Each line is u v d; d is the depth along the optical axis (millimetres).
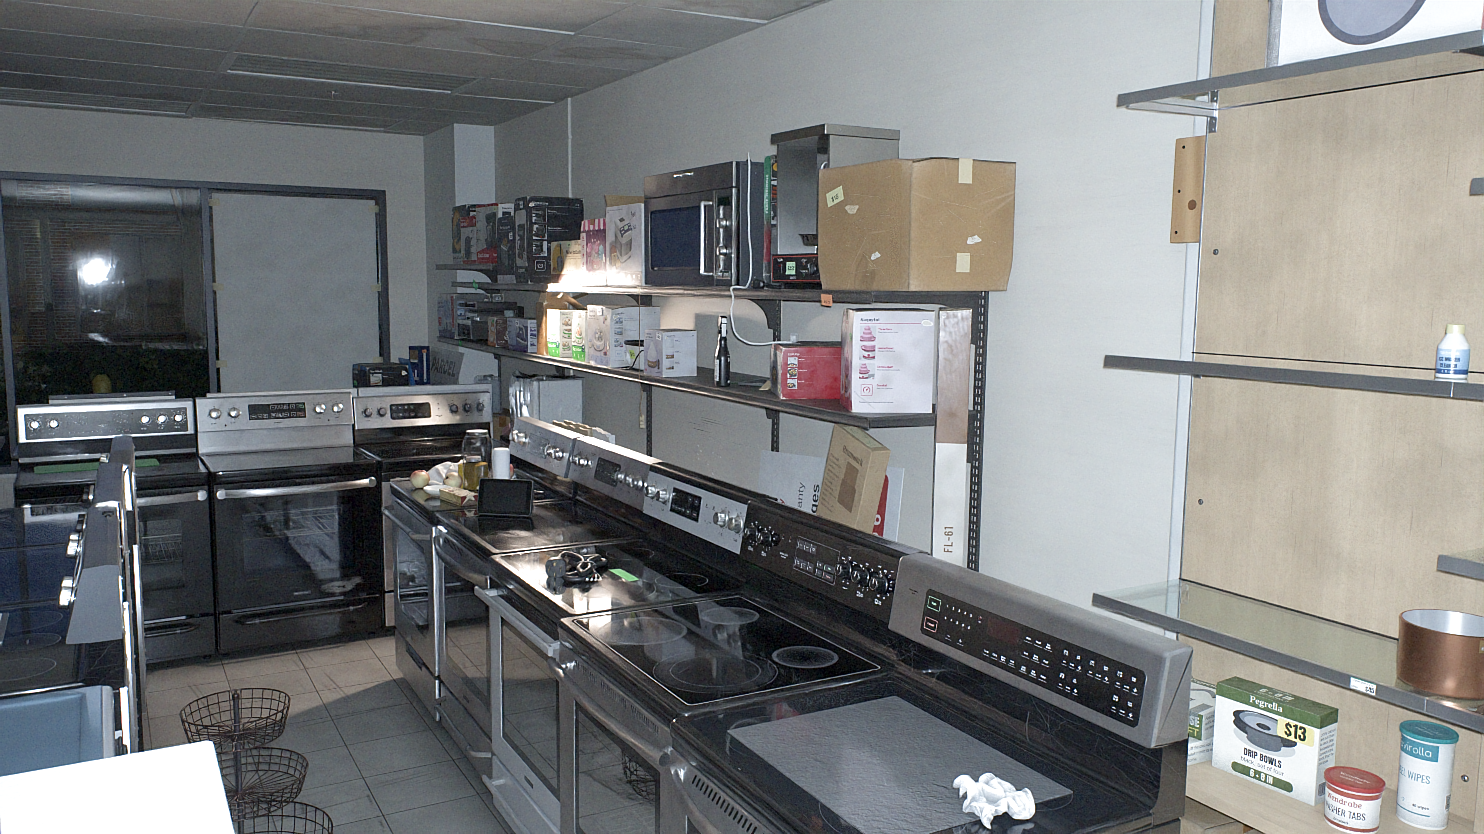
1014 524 3445
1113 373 3079
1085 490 3188
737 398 4012
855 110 4051
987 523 3550
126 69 5726
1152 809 1956
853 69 4049
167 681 5084
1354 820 2157
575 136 6389
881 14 3892
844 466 3576
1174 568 2872
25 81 6130
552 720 3796
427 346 7824
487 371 7819
